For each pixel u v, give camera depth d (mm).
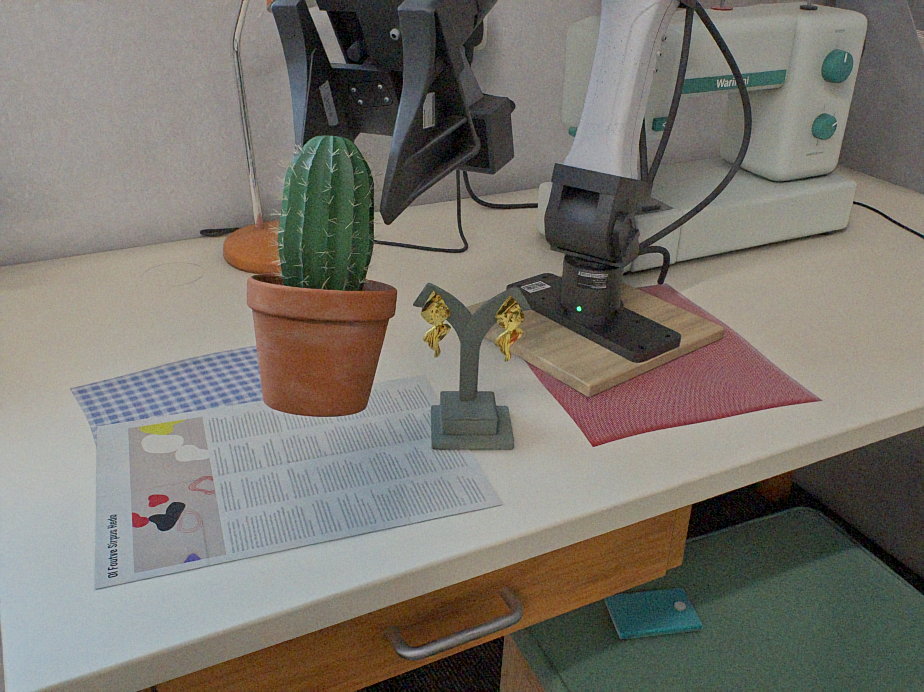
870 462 1782
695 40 1032
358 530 670
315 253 516
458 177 1162
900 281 1097
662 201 1119
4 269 1081
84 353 902
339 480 723
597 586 788
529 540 676
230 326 960
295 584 620
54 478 720
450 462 748
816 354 928
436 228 1228
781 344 946
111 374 866
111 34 1038
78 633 577
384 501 701
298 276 524
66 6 1005
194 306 1001
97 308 992
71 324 957
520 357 906
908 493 1714
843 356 925
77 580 619
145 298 1017
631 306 987
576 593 779
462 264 1119
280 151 1187
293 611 601
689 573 1020
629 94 834
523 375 879
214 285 1051
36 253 1104
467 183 1274
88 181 1095
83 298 1014
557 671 908
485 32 1201
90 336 934
